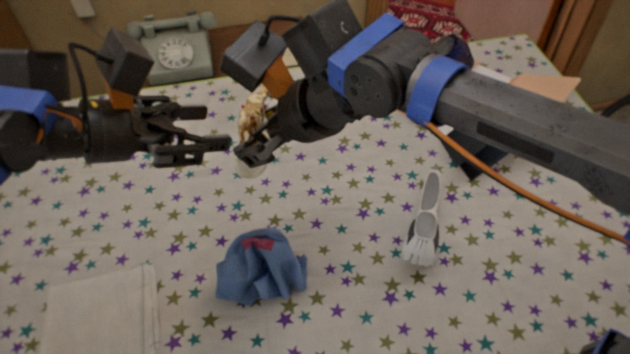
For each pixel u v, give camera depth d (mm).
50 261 800
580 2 1900
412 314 726
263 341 703
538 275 764
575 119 332
